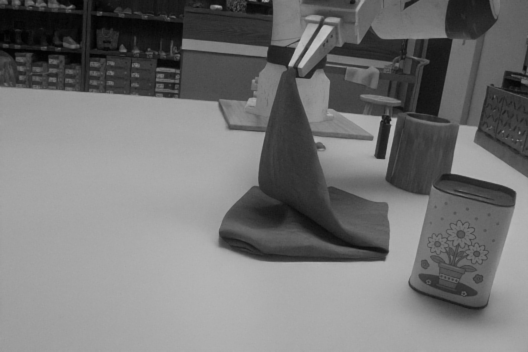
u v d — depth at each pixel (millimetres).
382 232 483
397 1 629
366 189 652
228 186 598
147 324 317
